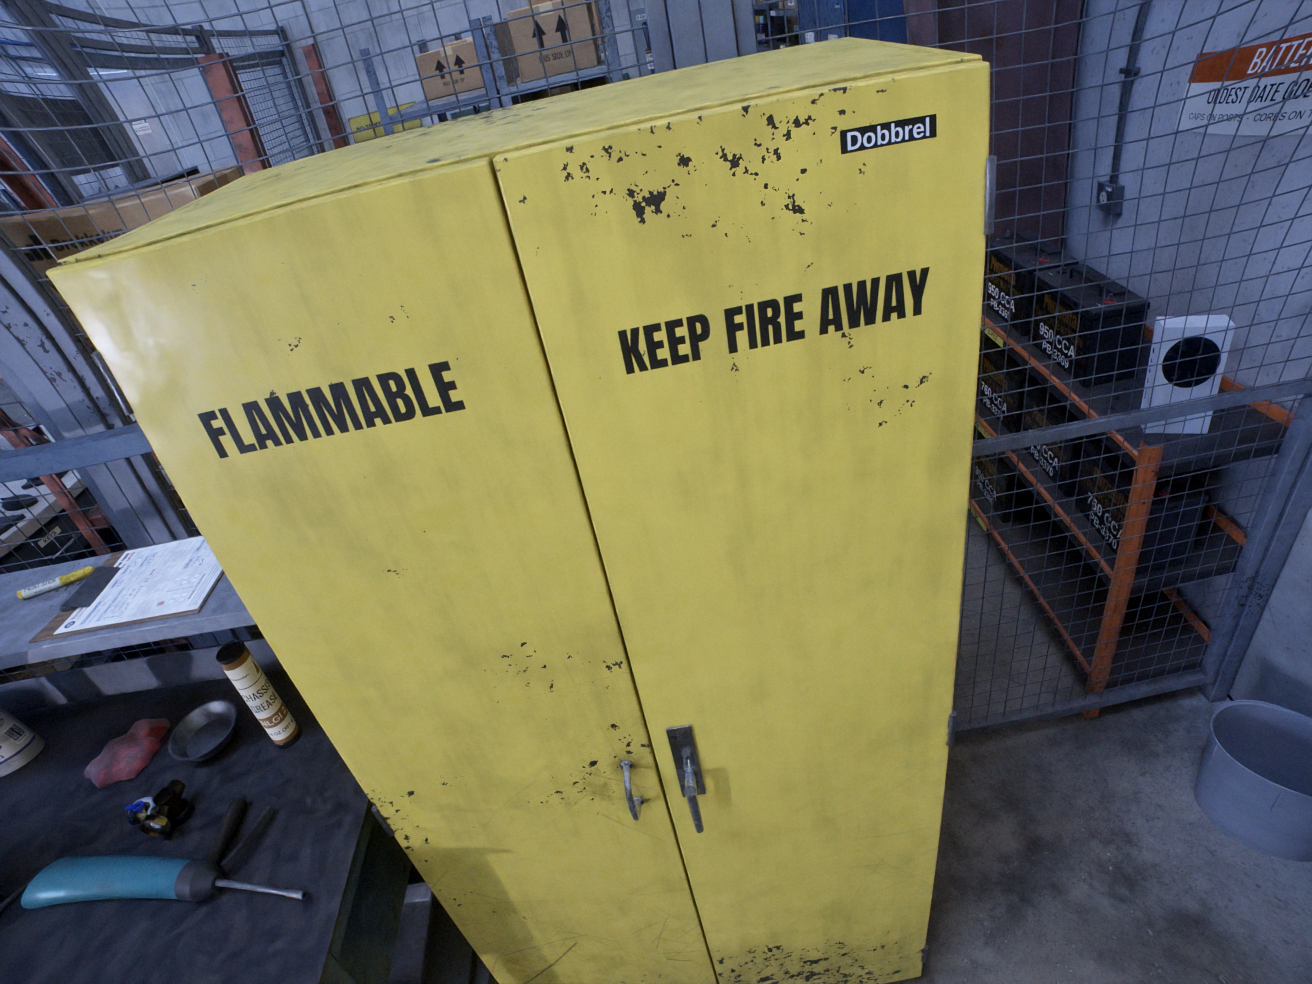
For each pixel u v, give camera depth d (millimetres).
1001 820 1889
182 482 785
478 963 1642
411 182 637
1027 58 2255
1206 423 1661
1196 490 1629
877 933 1419
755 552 880
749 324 723
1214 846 1724
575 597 903
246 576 858
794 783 1129
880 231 682
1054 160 2377
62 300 1379
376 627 912
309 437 765
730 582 904
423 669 955
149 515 1487
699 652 967
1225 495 1912
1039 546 2504
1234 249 1741
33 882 1153
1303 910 1630
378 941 1273
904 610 944
